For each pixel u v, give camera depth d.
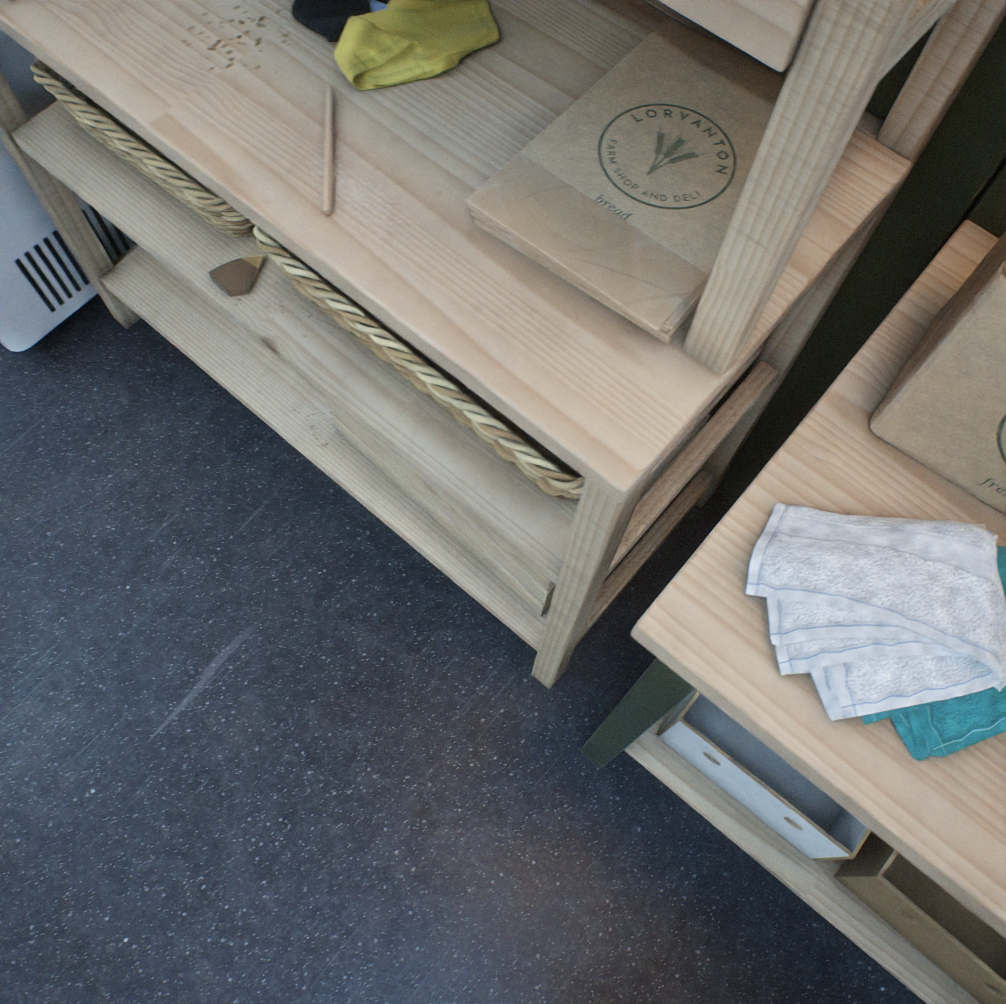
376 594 1.536
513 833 1.393
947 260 0.853
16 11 0.864
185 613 1.513
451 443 1.095
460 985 1.308
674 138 0.791
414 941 1.329
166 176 1.126
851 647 0.657
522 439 0.994
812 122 0.490
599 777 1.430
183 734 1.436
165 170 1.122
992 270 0.630
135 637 1.494
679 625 0.705
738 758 1.238
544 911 1.351
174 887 1.347
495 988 1.308
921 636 0.645
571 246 0.741
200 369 1.696
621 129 0.794
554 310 0.745
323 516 1.589
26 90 1.314
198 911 1.335
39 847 1.362
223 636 1.500
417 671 1.487
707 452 1.132
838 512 0.747
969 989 1.118
